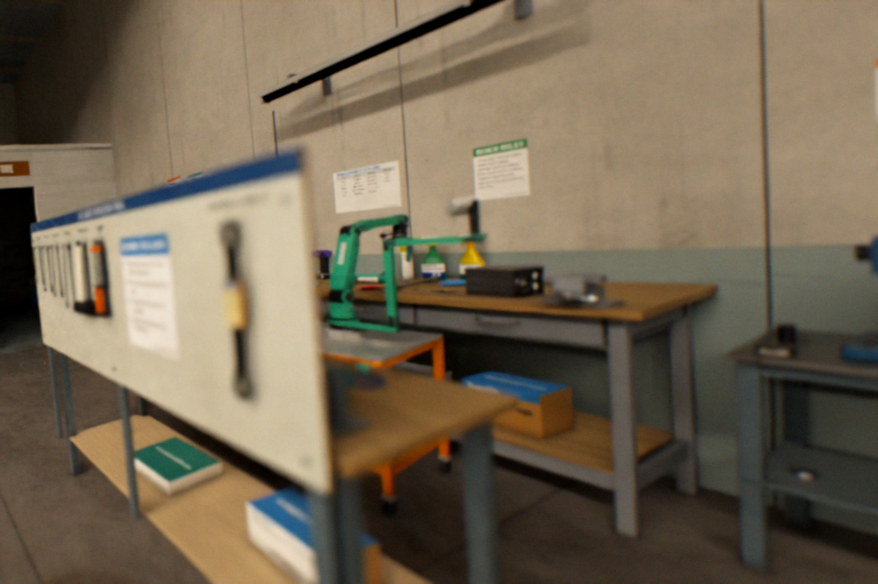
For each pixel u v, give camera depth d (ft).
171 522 5.192
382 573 4.130
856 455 4.690
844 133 4.697
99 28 19.358
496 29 7.188
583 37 6.326
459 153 7.842
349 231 6.933
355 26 9.248
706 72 5.429
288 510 4.528
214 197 3.308
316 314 2.638
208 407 3.671
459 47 7.665
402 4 8.396
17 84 31.219
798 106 4.913
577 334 5.340
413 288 7.385
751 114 5.183
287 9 10.682
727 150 5.357
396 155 8.804
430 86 8.131
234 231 3.026
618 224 6.227
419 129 8.377
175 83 14.952
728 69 5.287
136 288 4.539
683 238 5.730
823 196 4.842
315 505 2.839
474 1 6.467
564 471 5.617
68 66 22.846
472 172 7.701
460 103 7.744
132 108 17.634
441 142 8.074
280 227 2.781
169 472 5.946
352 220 9.796
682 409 5.692
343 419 3.107
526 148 7.018
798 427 4.946
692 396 5.635
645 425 6.213
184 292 3.793
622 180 6.147
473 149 7.646
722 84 5.336
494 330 6.085
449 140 7.957
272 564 4.386
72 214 5.900
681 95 5.616
